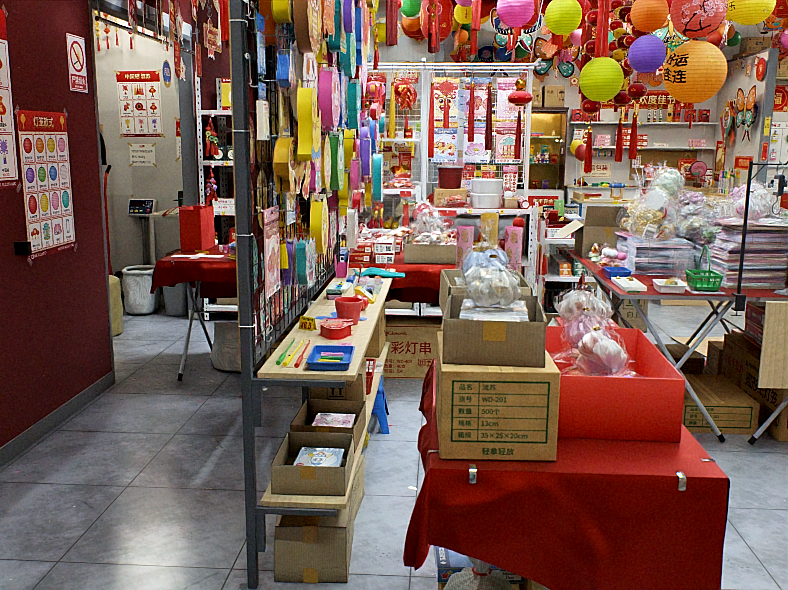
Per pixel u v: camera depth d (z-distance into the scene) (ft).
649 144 34.949
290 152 7.552
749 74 30.852
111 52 23.599
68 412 13.359
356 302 9.762
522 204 19.543
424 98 21.145
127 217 24.541
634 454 5.678
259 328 8.576
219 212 19.998
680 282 12.108
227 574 8.560
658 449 5.773
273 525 9.660
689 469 5.426
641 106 34.646
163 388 14.975
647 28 17.195
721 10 17.288
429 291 16.971
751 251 12.161
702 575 5.358
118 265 24.859
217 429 12.865
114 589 8.258
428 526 5.438
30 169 11.973
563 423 5.970
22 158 11.739
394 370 15.645
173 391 14.800
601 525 5.370
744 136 30.850
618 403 5.898
